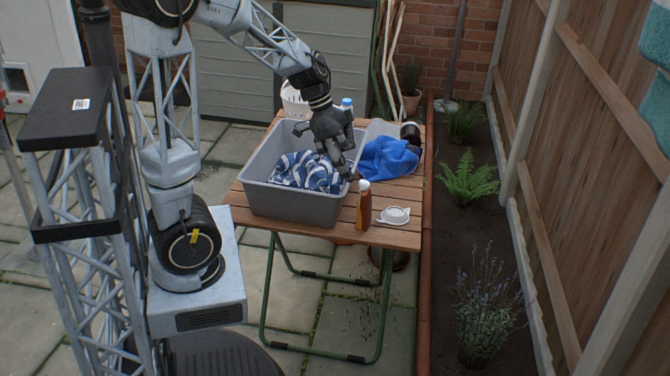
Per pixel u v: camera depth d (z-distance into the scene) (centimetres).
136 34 83.3
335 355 187.5
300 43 114.5
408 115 364.7
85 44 409.9
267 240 244.6
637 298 112.4
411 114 367.0
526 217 231.4
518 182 252.4
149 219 107.7
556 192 192.4
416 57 366.8
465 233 242.9
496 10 340.4
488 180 283.8
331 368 185.3
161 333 106.3
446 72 368.7
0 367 179.7
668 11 55.2
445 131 332.4
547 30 216.1
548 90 222.3
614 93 147.3
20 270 220.6
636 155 132.7
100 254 121.6
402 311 210.1
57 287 87.9
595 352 128.4
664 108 58.8
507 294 208.8
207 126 341.9
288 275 225.0
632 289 113.9
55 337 191.6
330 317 205.8
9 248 232.1
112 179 91.8
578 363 137.9
